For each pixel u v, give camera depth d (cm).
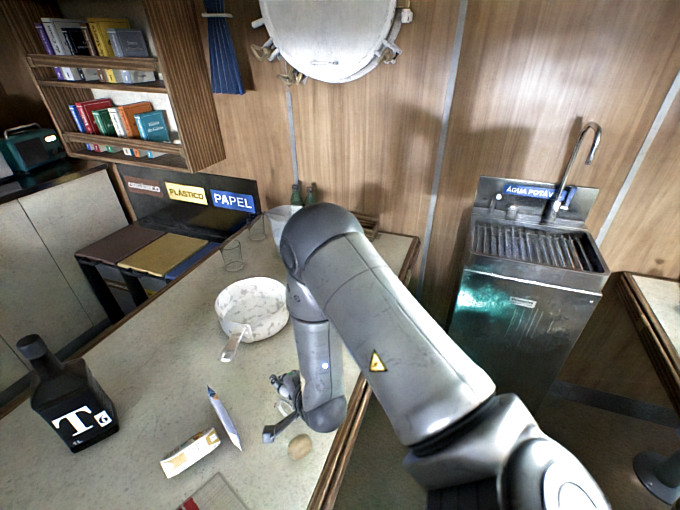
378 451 141.4
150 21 107.0
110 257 160.1
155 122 144.2
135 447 68.3
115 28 120.1
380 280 29.1
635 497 127.9
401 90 114.1
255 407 75.8
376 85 115.8
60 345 171.4
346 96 121.0
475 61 103.0
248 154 147.7
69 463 65.6
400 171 129.5
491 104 107.8
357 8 99.6
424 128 118.2
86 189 168.8
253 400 77.3
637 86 94.1
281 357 87.7
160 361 86.3
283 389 62.8
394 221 142.1
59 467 65.0
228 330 90.9
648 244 114.9
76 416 63.3
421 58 107.2
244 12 117.0
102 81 133.1
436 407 23.1
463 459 21.4
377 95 117.4
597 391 155.3
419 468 24.0
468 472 21.9
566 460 22.8
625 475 134.4
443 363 24.8
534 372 115.5
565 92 100.0
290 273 36.0
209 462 66.0
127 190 183.8
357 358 28.3
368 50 104.5
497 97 106.2
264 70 125.5
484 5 95.3
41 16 133.5
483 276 101.8
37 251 153.8
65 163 170.9
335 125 128.0
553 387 162.6
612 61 93.0
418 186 130.4
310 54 110.7
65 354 179.5
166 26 112.1
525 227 116.5
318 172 141.3
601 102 98.5
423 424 23.2
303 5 103.7
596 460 139.1
